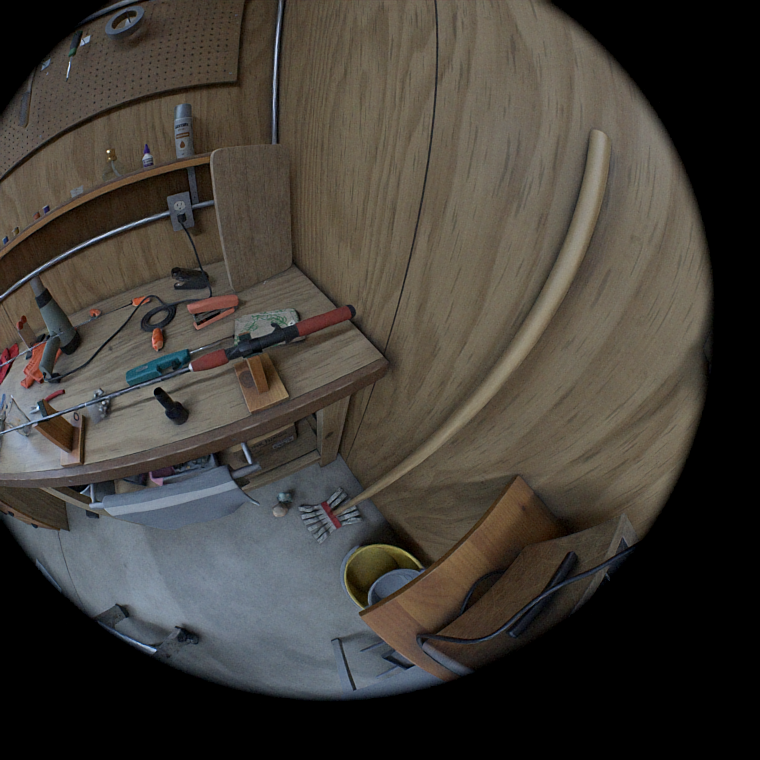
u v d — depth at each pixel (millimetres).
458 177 216
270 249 626
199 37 233
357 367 429
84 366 347
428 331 346
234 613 334
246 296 597
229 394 366
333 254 538
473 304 260
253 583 500
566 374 158
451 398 333
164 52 216
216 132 500
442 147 214
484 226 213
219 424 320
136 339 445
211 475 290
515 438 227
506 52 72
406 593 117
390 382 484
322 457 886
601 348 116
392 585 446
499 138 149
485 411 274
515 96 104
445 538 409
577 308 139
